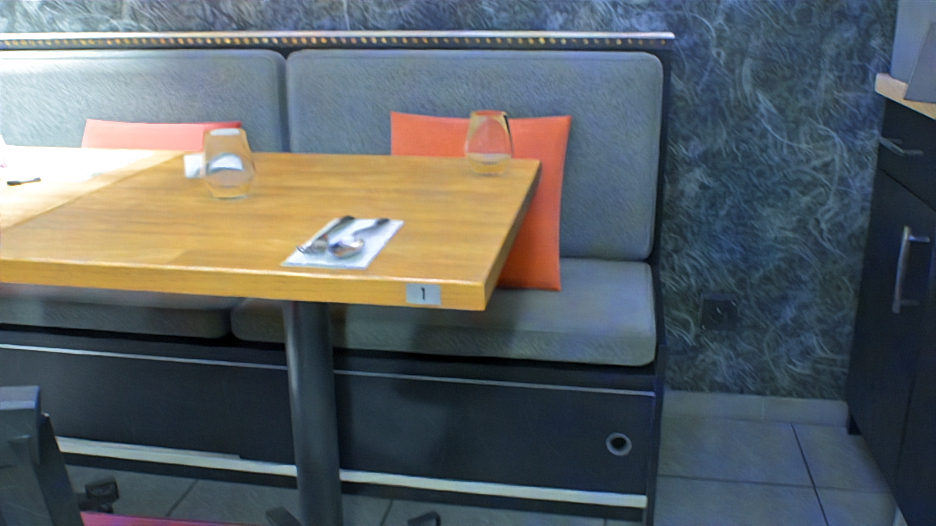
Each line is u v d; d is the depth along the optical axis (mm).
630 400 1661
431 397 1733
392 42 1969
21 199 1369
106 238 1154
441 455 1771
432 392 1729
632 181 1892
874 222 1929
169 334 1773
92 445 1918
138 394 1874
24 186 1457
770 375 2157
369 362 1714
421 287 991
